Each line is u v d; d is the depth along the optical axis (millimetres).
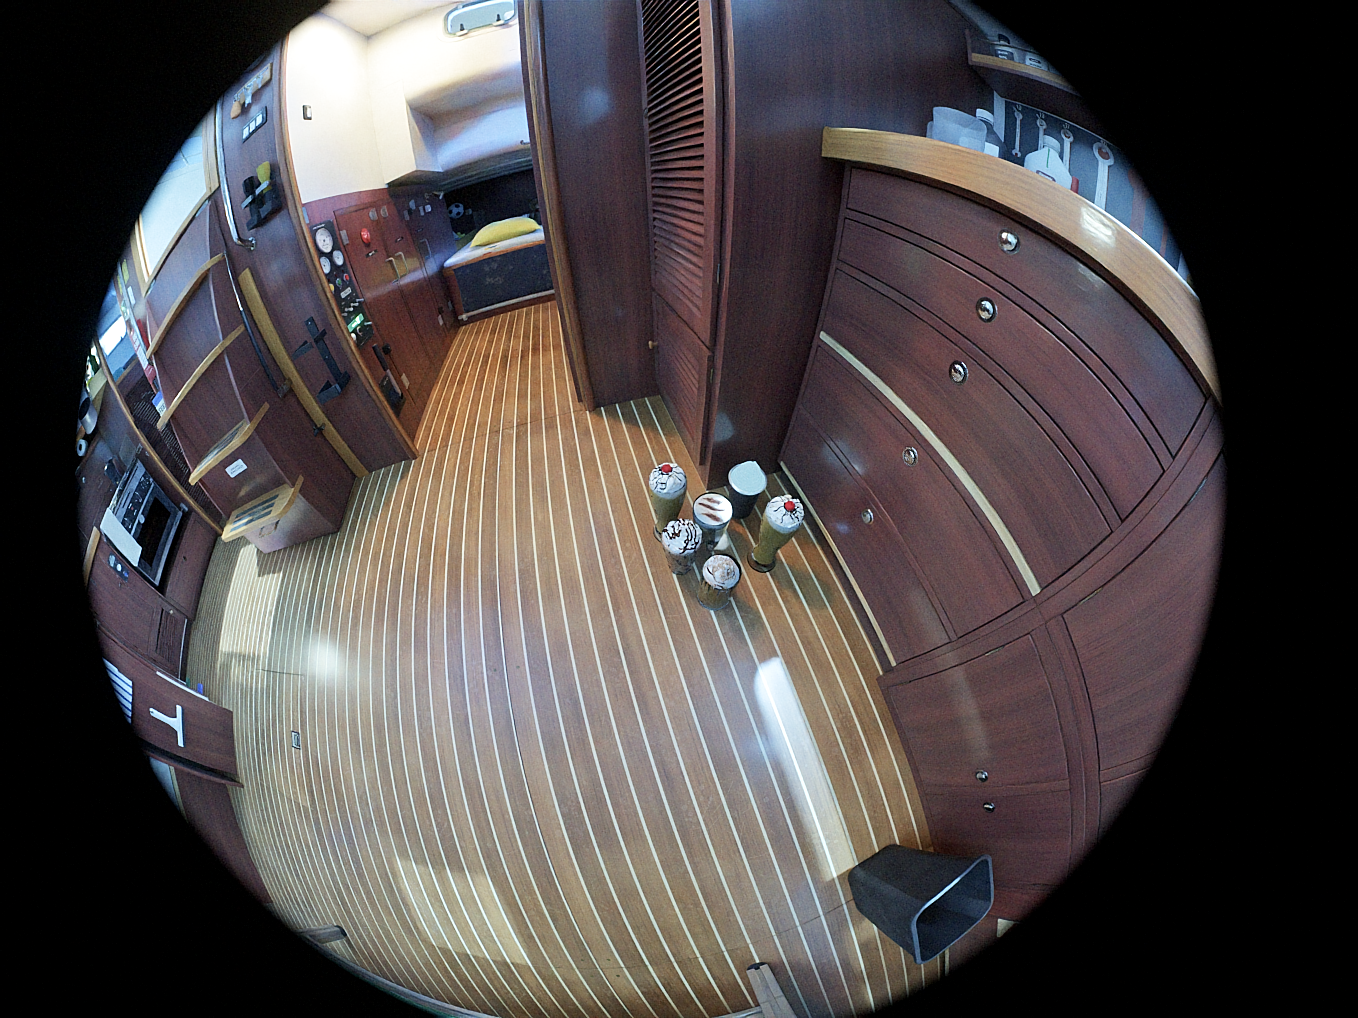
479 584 777
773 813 417
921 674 429
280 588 706
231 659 448
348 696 533
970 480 324
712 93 258
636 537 857
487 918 203
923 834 273
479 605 740
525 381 1350
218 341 342
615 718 579
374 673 592
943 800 277
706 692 608
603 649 677
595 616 727
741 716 567
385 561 812
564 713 584
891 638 522
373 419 912
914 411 406
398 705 550
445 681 609
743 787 466
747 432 798
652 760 519
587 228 721
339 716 487
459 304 1775
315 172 334
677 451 1042
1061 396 160
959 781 259
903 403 425
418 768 454
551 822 419
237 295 323
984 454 294
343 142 383
